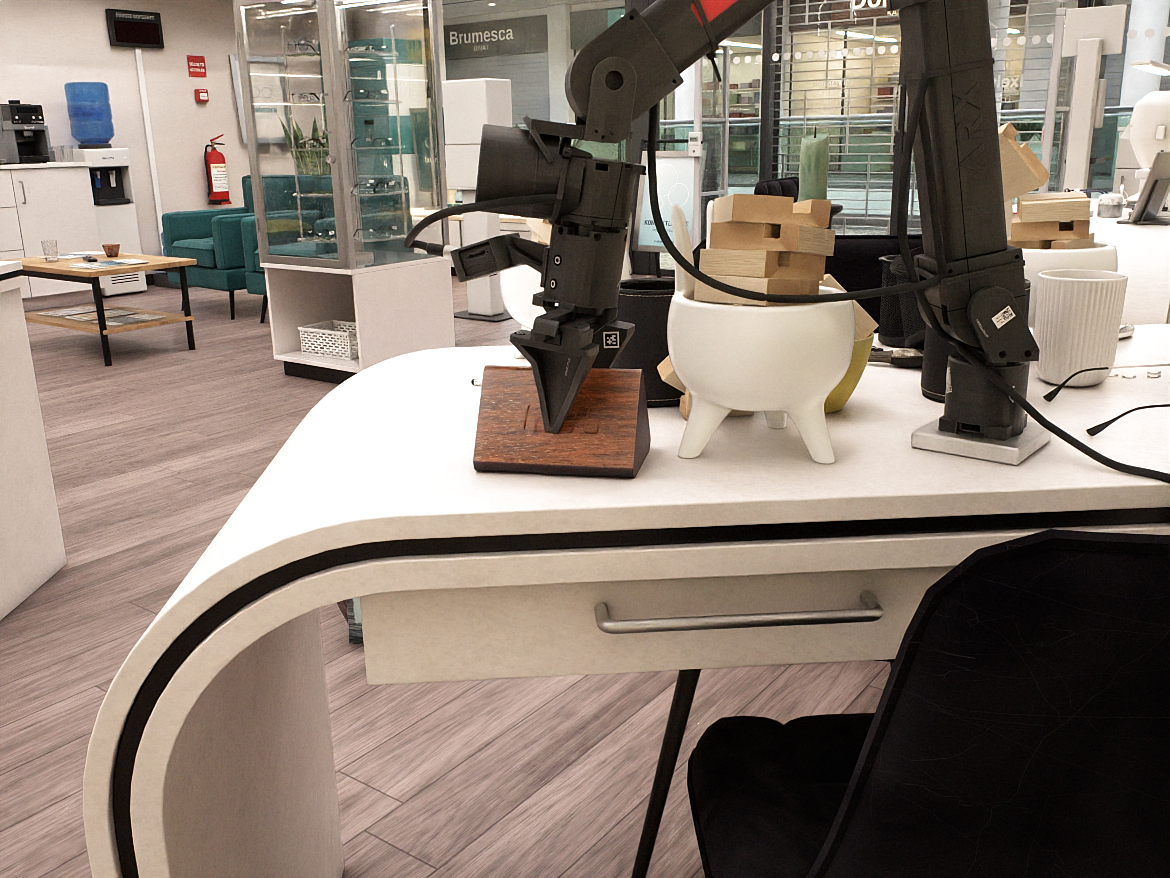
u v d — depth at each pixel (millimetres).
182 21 7648
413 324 4519
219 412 4045
